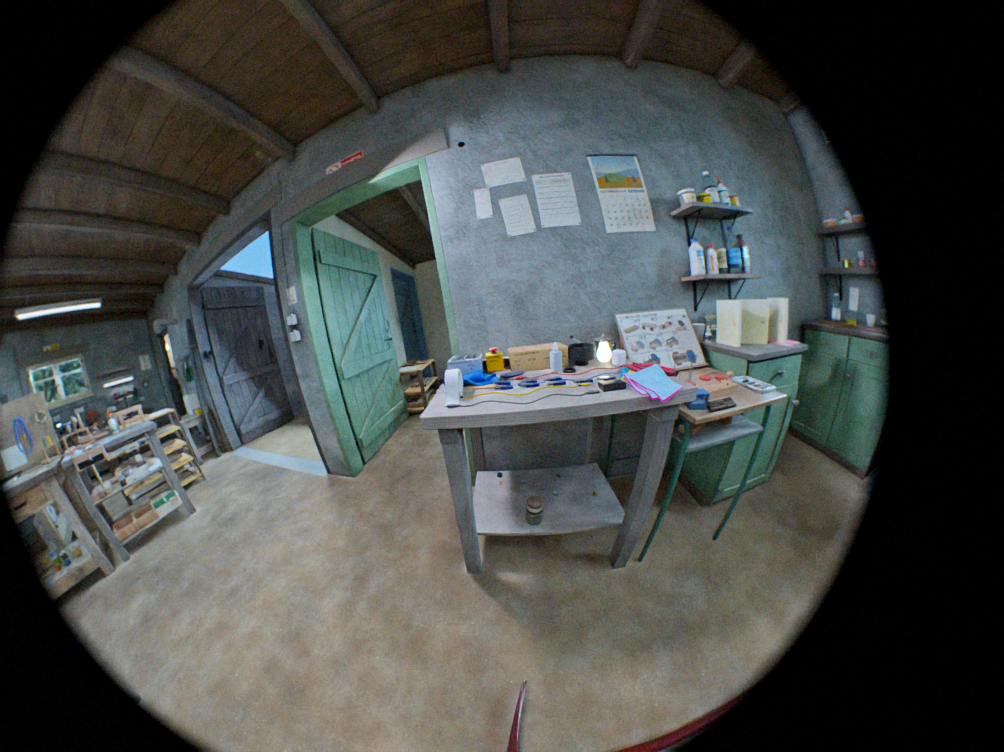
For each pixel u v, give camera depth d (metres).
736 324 0.531
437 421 0.604
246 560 0.836
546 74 0.660
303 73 0.602
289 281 1.385
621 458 1.018
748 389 0.404
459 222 1.036
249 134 0.788
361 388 1.929
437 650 0.480
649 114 0.570
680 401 0.417
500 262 1.038
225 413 2.268
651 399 0.441
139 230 0.963
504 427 1.237
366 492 1.472
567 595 0.585
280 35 0.335
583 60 0.556
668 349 0.752
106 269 0.995
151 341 2.699
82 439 0.539
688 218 0.691
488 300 1.099
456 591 0.718
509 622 0.546
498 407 0.586
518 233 0.979
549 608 0.558
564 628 0.464
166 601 0.411
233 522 1.121
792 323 0.523
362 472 1.729
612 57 0.485
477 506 0.947
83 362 1.388
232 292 2.424
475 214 1.006
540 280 1.010
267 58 0.428
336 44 0.466
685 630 0.248
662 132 0.584
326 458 1.698
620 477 1.098
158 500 0.979
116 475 0.817
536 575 0.713
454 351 1.207
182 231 1.391
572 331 1.025
